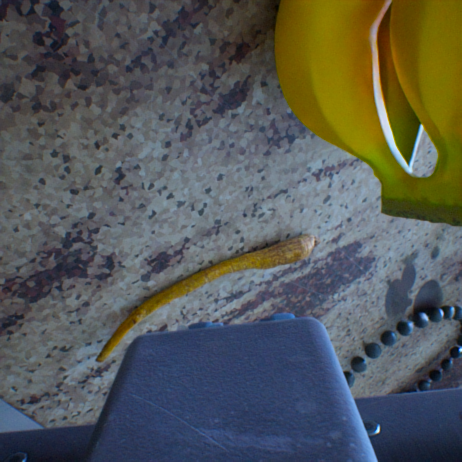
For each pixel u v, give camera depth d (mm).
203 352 69
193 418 55
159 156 182
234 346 70
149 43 158
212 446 50
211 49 169
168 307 228
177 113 176
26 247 177
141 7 151
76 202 176
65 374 220
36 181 165
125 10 149
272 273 250
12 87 146
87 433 89
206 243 217
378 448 76
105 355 213
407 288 325
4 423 455
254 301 256
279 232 236
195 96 176
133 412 58
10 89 146
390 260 297
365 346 339
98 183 176
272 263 230
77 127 162
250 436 51
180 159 187
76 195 175
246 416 54
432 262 323
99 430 56
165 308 227
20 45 141
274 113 197
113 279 203
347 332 320
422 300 344
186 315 237
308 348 67
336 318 304
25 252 177
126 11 149
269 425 53
